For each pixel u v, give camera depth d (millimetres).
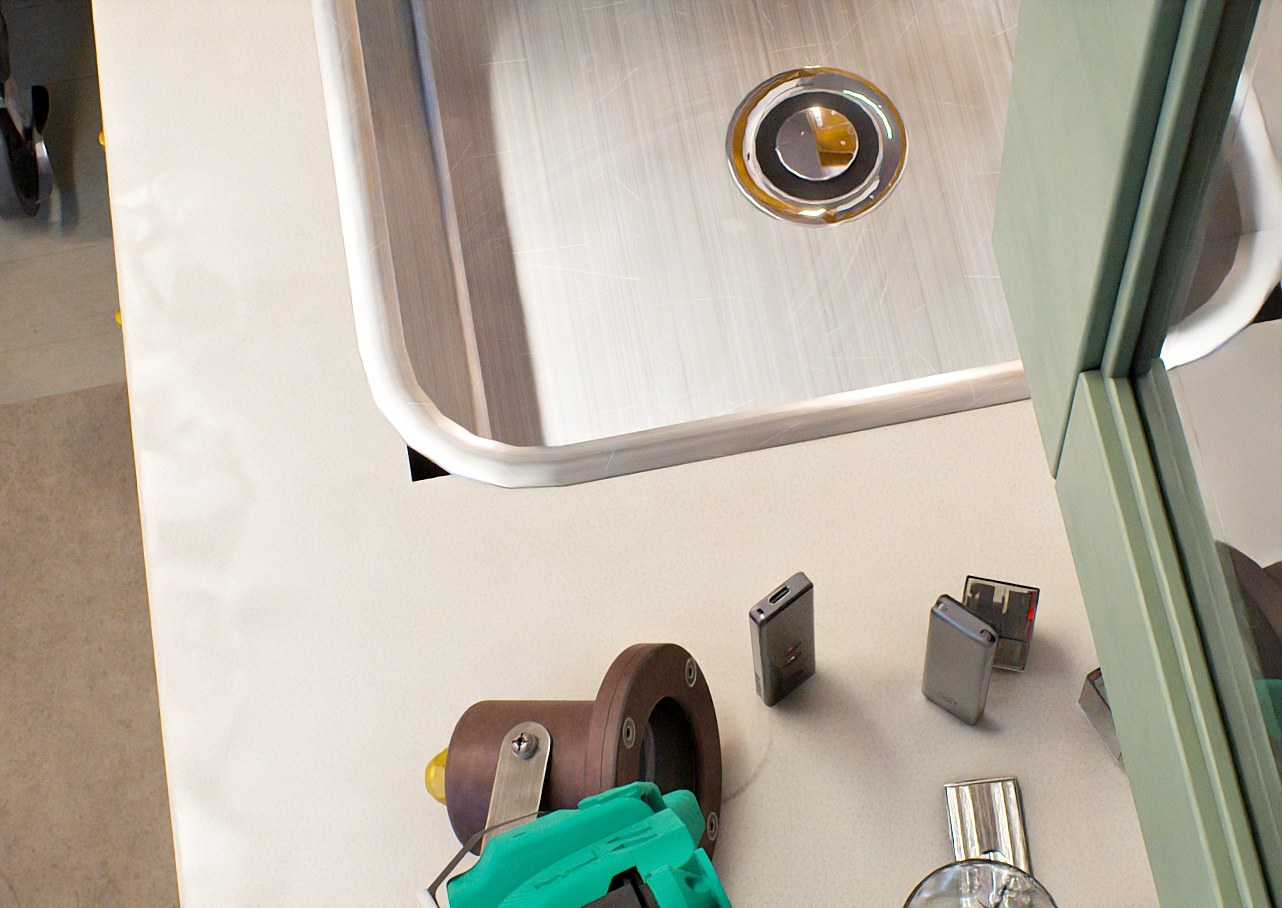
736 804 928
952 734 933
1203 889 410
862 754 933
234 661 963
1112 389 432
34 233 2084
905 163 1221
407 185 1122
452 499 983
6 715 1920
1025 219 462
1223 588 421
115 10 1082
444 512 981
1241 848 399
